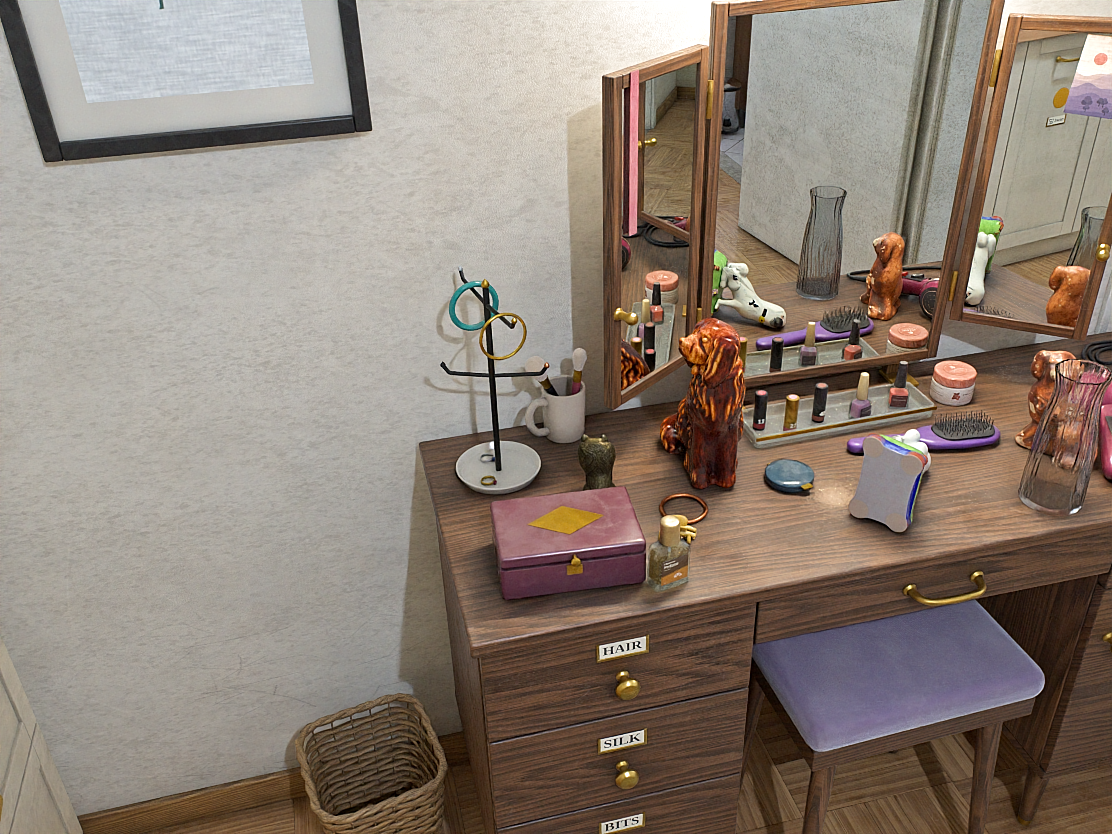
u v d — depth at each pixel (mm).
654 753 1443
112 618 1665
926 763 1976
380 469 1644
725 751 1479
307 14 1268
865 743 1517
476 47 1349
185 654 1737
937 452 1541
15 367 1419
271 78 1295
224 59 1271
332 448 1603
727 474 1467
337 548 1702
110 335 1428
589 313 1591
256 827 1905
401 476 1660
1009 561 1416
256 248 1414
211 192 1362
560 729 1373
